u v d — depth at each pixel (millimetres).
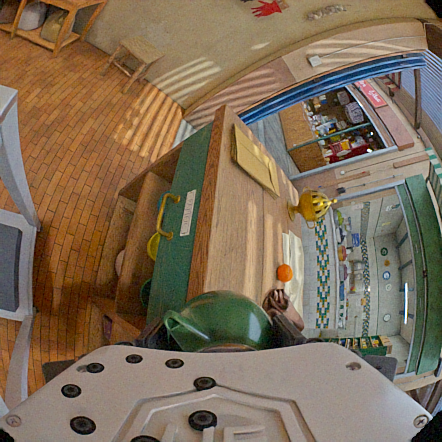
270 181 514
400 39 347
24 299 399
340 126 5877
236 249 347
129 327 402
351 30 554
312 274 3057
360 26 491
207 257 288
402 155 2244
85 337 686
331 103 6511
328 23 644
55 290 650
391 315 3364
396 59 537
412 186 1919
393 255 4093
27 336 255
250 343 86
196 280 284
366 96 2929
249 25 852
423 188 1728
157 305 332
